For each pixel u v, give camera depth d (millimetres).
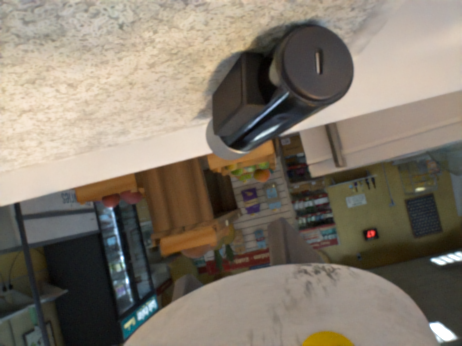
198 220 1446
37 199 3187
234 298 68
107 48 119
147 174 1481
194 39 128
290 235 98
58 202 3479
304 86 129
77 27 103
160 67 144
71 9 94
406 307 65
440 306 5068
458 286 5623
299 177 8226
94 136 222
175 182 1464
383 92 320
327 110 342
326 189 8191
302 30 132
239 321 63
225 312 66
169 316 74
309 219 7960
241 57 147
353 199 8103
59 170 324
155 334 72
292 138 5776
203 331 65
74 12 96
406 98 379
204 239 1460
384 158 1527
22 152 219
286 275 70
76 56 120
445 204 7854
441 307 5011
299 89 129
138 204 5765
